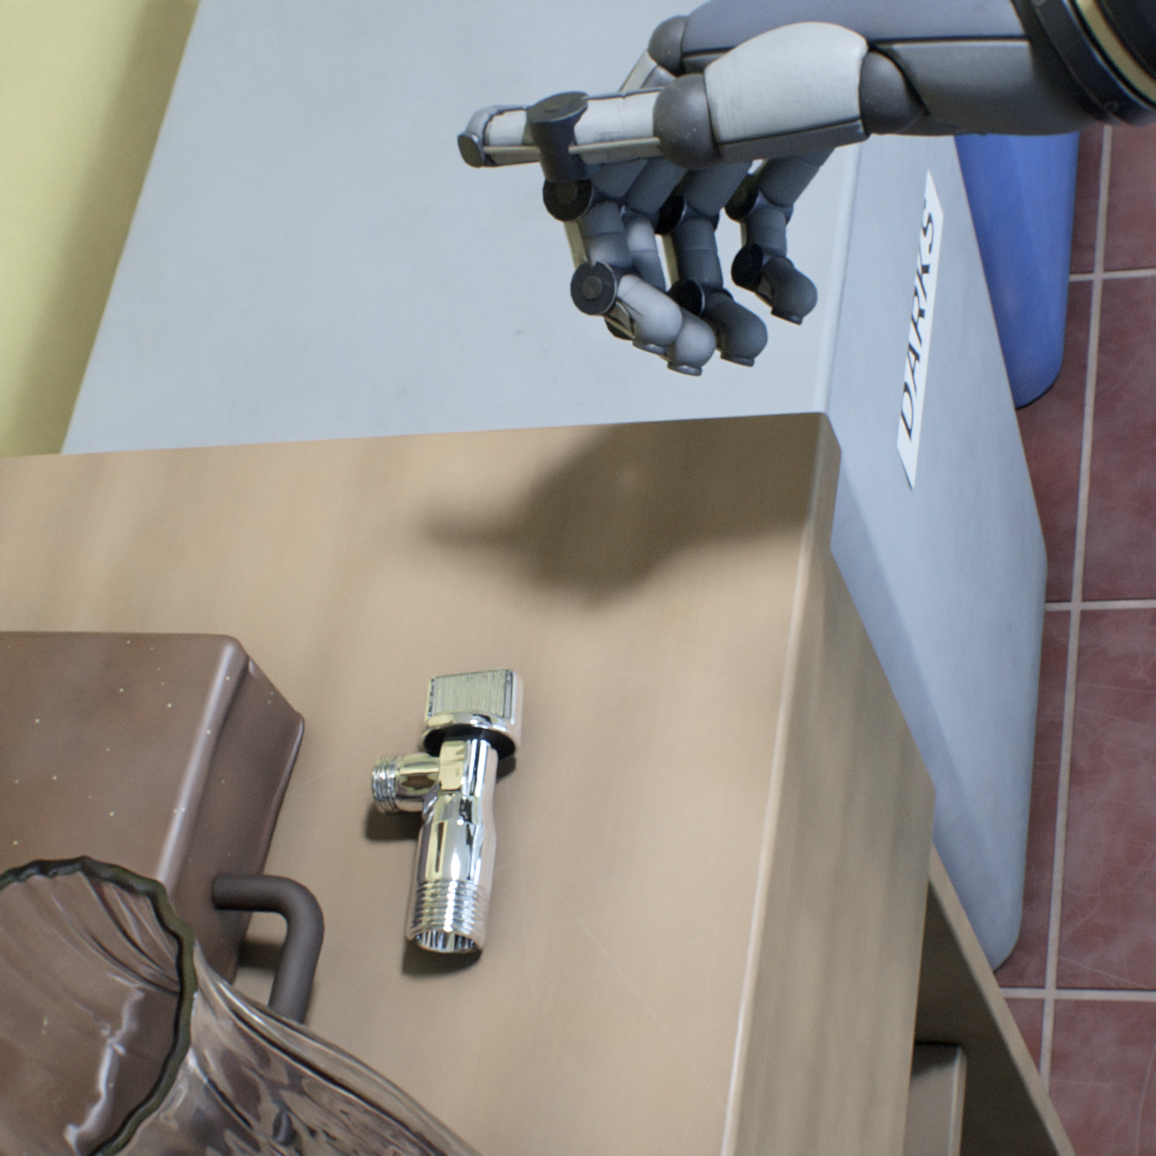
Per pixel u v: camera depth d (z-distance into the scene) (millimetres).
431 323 1062
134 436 1082
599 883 676
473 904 667
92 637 712
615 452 751
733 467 735
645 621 716
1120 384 1635
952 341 1267
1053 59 574
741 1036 640
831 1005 741
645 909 668
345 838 710
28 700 706
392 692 731
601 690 709
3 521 816
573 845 685
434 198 1100
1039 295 1574
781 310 667
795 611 702
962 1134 1195
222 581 773
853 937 768
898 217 1141
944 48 582
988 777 1354
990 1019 1066
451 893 666
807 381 983
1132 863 1458
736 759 683
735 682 696
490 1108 652
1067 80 576
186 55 1202
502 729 687
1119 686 1521
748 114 599
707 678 699
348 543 765
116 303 1128
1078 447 1619
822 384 982
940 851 1303
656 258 664
